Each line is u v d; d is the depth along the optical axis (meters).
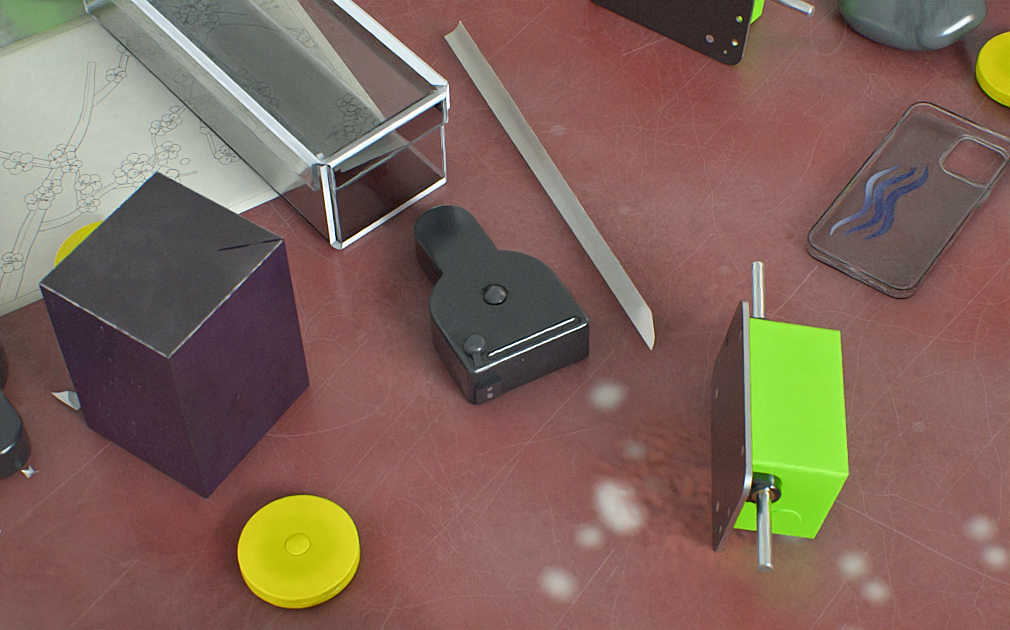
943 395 1.060
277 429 1.058
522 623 0.976
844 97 1.211
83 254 0.972
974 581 0.985
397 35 1.259
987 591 0.981
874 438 1.043
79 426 1.063
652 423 1.054
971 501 1.016
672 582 0.989
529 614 0.980
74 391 1.079
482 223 1.151
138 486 1.037
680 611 0.978
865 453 1.037
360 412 1.064
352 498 1.028
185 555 1.008
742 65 1.232
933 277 1.115
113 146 1.201
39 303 1.121
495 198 1.164
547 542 1.007
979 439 1.041
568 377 1.076
